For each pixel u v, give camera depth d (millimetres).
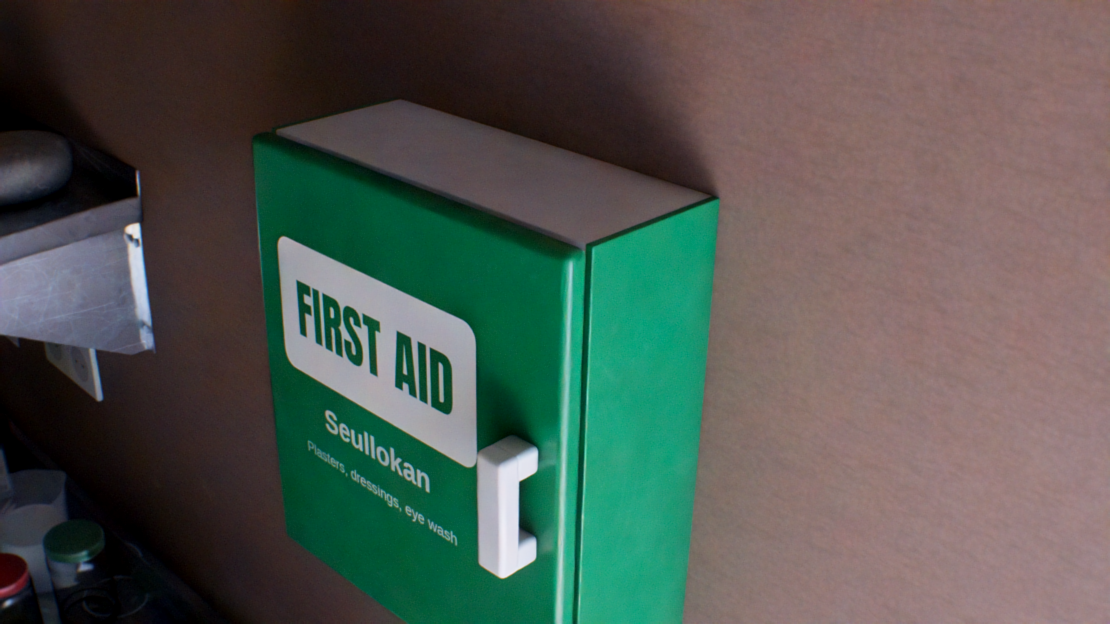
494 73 865
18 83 1498
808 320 738
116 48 1267
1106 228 587
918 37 630
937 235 658
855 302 710
